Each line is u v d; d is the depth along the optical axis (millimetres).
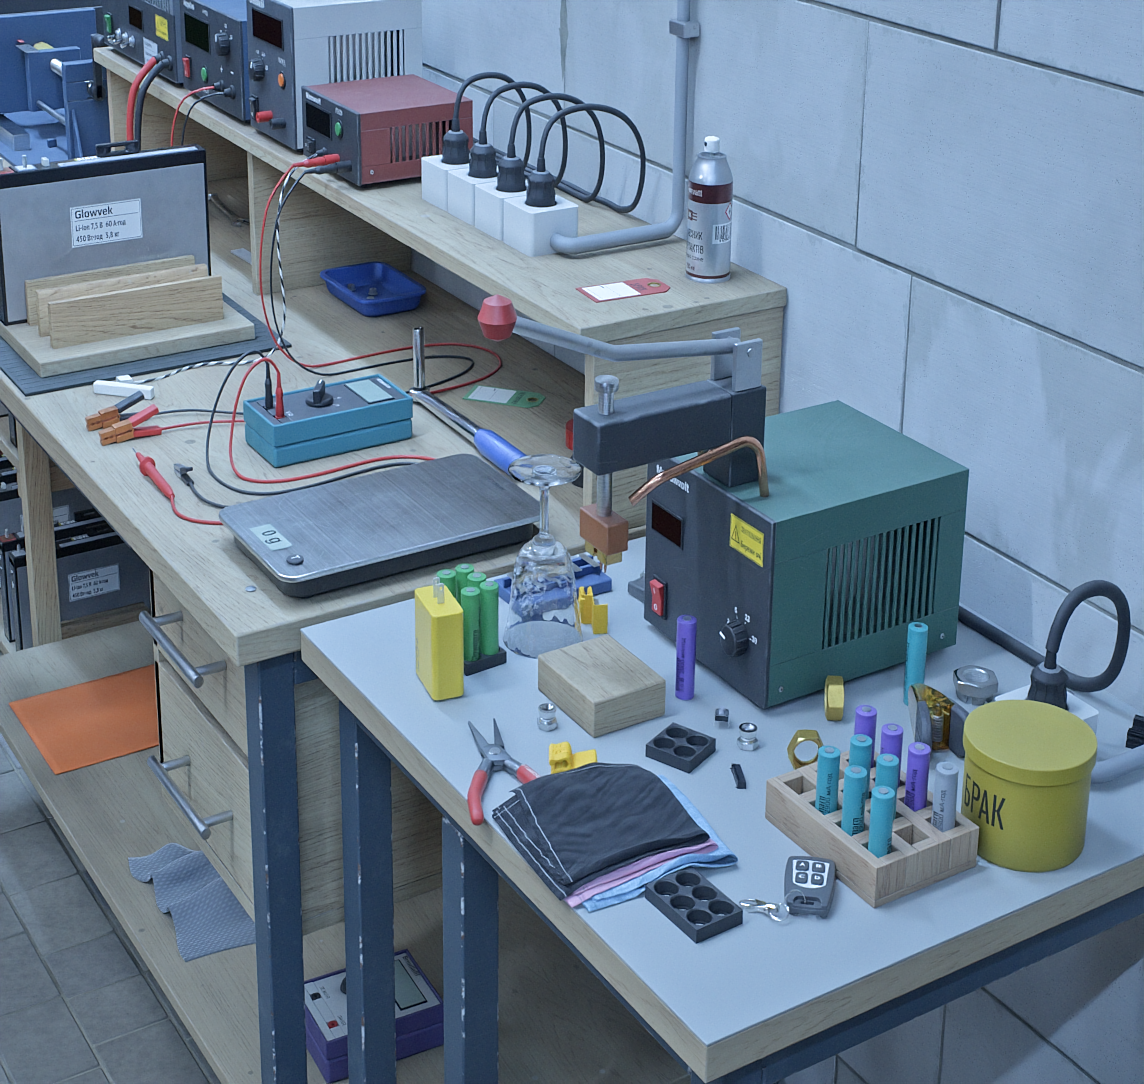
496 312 1625
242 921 2734
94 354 2547
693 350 1758
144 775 3077
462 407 2474
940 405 2002
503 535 2095
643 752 1737
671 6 2304
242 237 3111
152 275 2660
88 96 3724
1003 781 1568
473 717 1784
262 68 2690
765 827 1634
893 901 1544
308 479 2259
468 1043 1821
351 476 2270
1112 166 1757
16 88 3646
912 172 1986
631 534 2157
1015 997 2040
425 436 2384
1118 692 1848
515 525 2086
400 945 2703
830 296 2130
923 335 2008
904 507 1824
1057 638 1706
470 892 1775
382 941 2013
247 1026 2541
